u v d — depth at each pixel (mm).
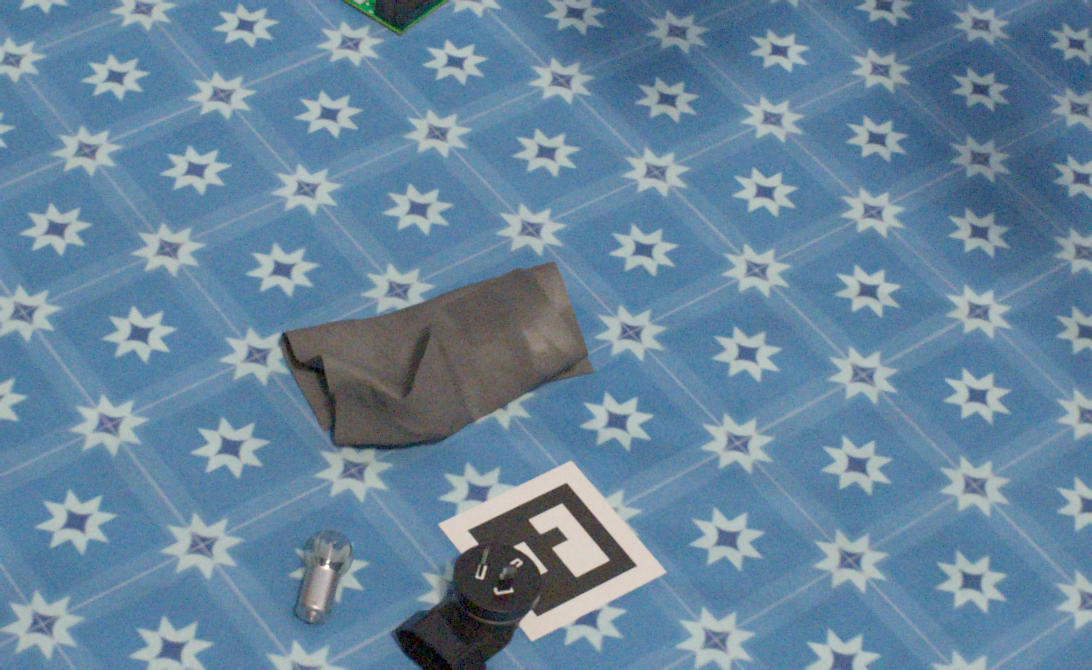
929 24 1417
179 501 1121
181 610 1081
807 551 1142
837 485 1172
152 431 1147
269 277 1222
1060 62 1408
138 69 1315
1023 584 1143
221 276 1219
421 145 1298
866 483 1175
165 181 1260
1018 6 1439
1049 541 1162
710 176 1307
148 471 1131
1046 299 1273
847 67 1381
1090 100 1388
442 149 1298
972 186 1326
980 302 1266
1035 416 1216
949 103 1371
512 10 1382
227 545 1108
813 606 1121
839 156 1330
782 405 1202
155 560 1097
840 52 1389
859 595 1128
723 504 1156
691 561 1131
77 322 1188
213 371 1177
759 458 1178
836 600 1125
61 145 1269
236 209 1252
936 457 1191
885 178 1322
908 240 1291
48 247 1219
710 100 1348
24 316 1187
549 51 1361
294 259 1232
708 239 1275
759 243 1277
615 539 1135
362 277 1229
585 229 1269
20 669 1049
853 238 1287
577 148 1310
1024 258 1292
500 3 1385
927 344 1241
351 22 1360
